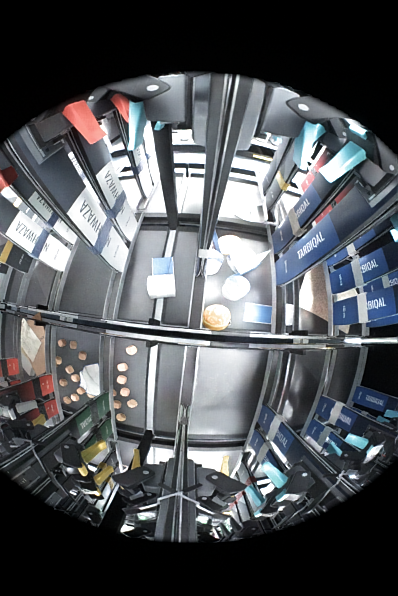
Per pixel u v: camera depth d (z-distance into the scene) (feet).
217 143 0.334
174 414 1.912
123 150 2.906
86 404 1.123
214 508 0.325
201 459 1.760
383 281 1.319
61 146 0.280
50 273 2.196
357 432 0.657
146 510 0.210
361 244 1.124
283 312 1.713
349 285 1.414
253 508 0.437
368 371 1.710
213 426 1.884
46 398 1.786
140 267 2.214
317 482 0.249
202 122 0.248
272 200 1.753
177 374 2.007
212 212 0.759
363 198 0.407
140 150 1.149
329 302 1.753
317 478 0.281
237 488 0.378
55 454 0.408
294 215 1.269
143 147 1.233
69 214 0.715
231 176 2.423
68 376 1.949
